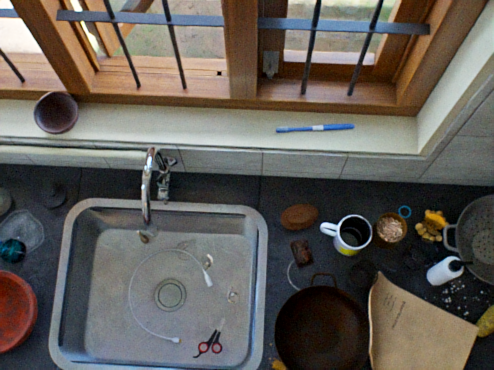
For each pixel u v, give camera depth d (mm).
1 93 1513
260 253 1621
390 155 1500
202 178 1681
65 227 1650
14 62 1510
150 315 1774
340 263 1611
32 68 1506
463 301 1579
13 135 1521
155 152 1385
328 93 1471
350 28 1188
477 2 1051
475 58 1109
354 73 1365
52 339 1571
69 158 1633
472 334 1537
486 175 1581
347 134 1506
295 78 1484
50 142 1525
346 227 1627
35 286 1610
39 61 1508
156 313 1776
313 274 1538
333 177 1664
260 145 1502
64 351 1592
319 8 1130
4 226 1655
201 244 1828
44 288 1608
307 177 1677
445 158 1480
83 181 1685
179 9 2655
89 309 1782
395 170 1583
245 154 1530
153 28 2632
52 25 1198
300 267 1607
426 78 1320
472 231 1617
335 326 1564
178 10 2654
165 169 1553
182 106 1528
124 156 1527
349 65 1434
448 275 1457
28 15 1168
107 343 1755
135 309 1780
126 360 1739
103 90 1484
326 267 1609
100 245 1833
